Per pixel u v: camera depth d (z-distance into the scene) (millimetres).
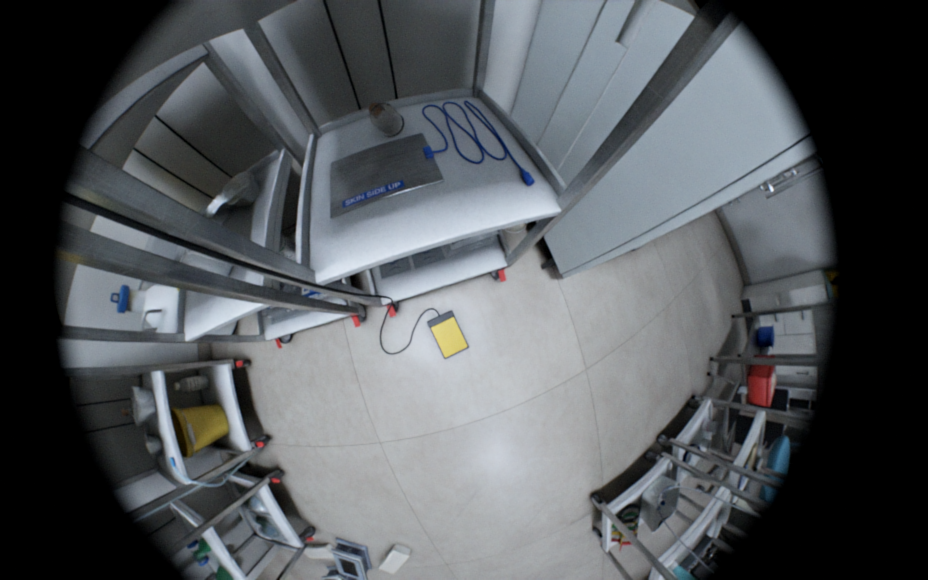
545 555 314
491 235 510
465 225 243
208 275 118
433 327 592
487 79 348
